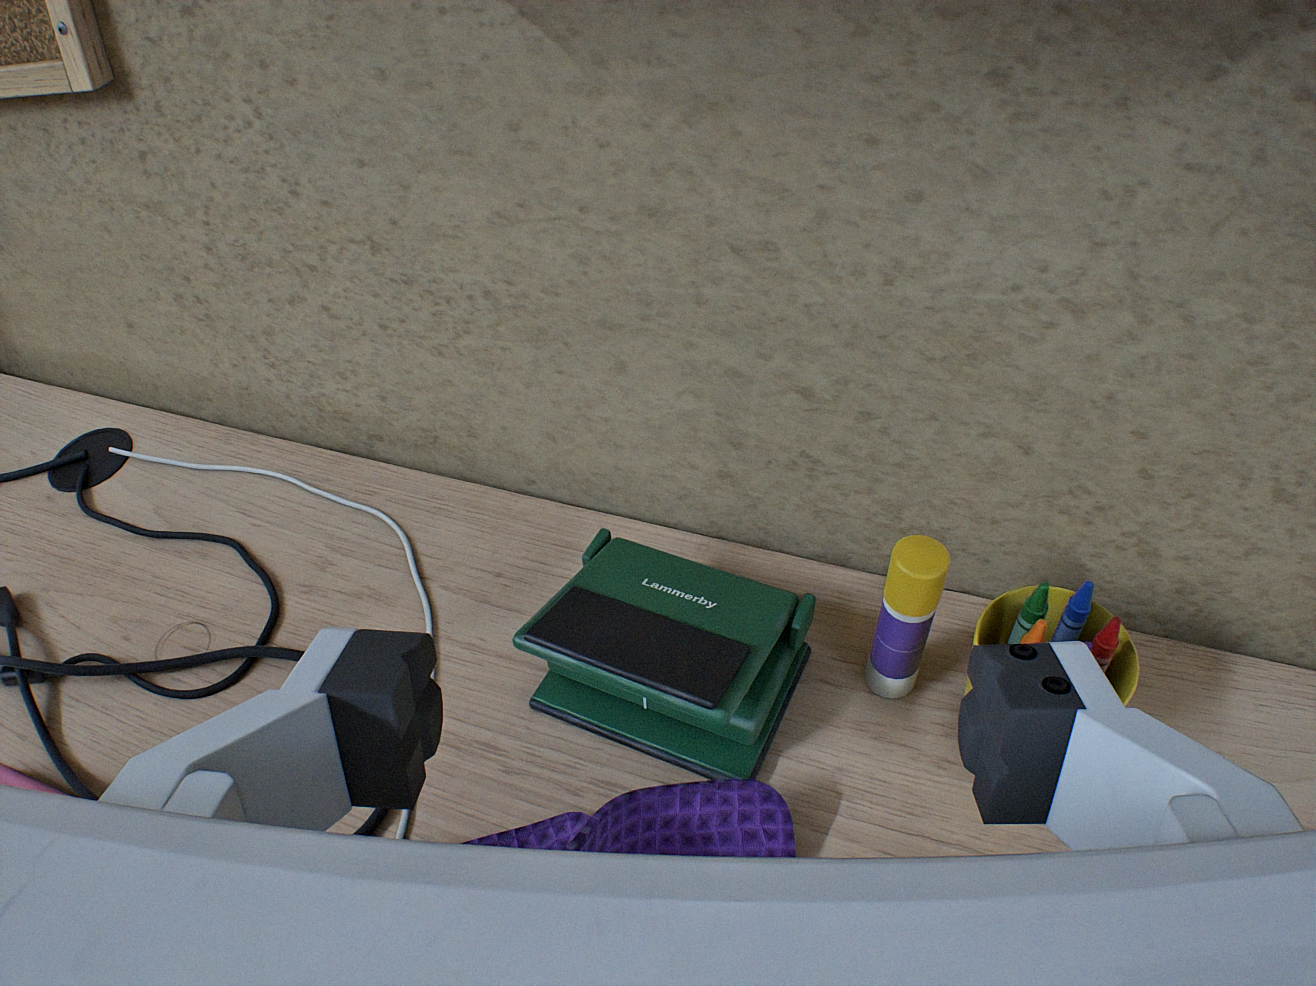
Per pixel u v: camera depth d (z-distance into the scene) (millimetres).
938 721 420
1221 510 406
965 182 350
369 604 485
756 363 447
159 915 62
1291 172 294
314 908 64
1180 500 411
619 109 380
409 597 488
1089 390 392
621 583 415
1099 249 347
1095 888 64
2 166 533
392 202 454
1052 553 462
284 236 494
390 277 489
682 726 415
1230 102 288
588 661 363
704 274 423
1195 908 61
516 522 525
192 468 572
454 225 451
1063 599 391
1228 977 55
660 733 413
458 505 537
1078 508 437
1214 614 449
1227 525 410
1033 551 465
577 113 388
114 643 469
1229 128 294
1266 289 328
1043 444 420
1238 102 286
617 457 524
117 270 564
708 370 460
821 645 455
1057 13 292
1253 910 60
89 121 481
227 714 100
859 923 63
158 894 64
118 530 533
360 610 482
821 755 411
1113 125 312
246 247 510
